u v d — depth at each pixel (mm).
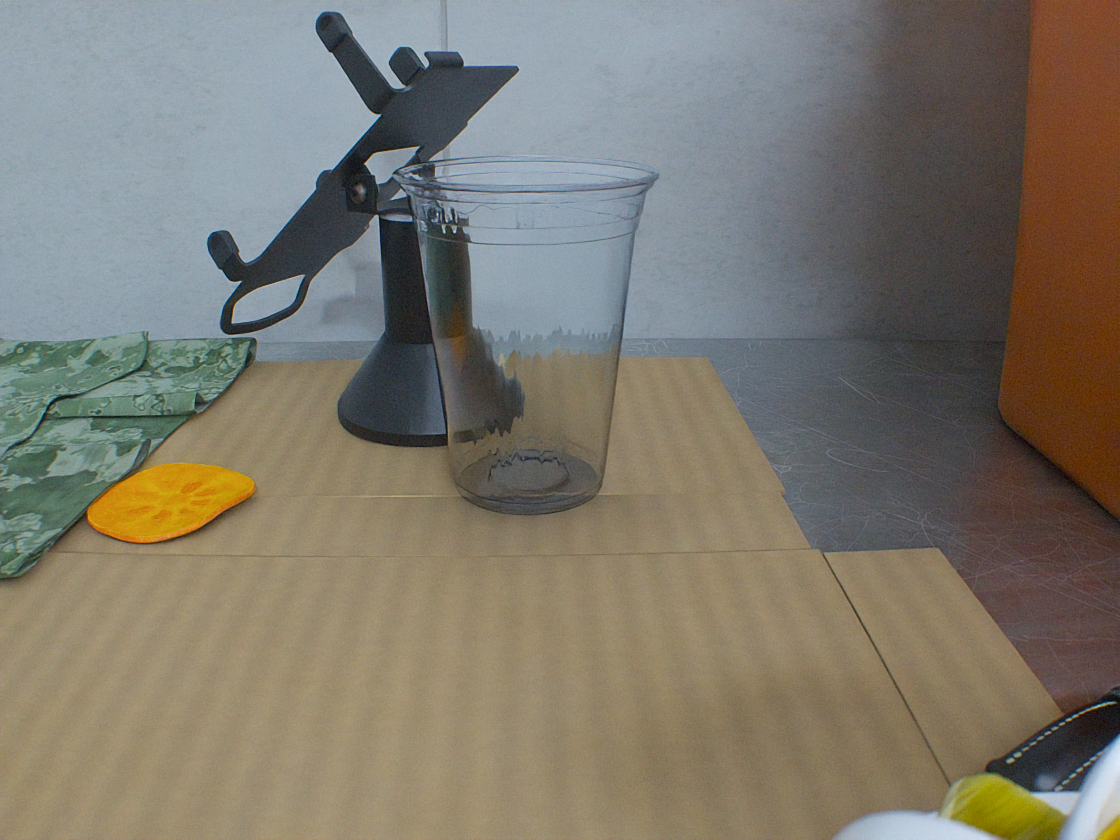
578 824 192
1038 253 371
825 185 524
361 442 388
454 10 476
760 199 526
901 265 545
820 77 498
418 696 233
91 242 515
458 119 391
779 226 532
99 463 348
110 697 224
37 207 503
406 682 238
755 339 543
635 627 263
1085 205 330
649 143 510
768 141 512
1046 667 242
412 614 268
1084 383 341
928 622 263
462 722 223
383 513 328
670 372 477
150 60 475
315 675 239
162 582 280
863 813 192
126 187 503
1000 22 486
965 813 141
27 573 280
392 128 355
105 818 184
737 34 487
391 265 382
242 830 185
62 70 472
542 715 227
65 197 502
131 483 339
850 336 562
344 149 503
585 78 494
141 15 464
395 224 373
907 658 247
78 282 524
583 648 254
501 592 280
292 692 232
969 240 540
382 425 384
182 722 218
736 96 501
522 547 307
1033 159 367
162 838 180
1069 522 325
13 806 183
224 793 195
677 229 531
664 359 497
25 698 220
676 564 297
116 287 527
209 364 467
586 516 328
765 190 524
